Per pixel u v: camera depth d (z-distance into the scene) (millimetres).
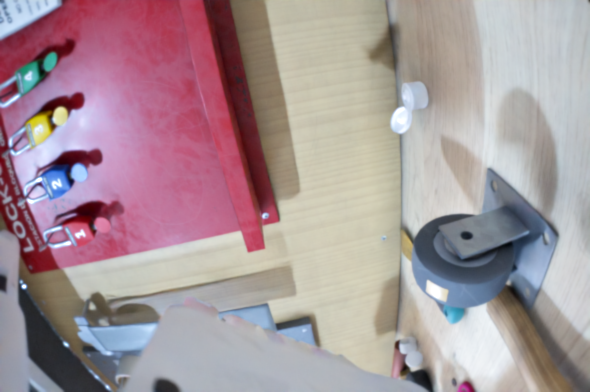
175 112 361
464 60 230
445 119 295
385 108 397
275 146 404
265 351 77
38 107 316
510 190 214
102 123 351
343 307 564
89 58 306
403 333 587
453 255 209
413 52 316
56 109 326
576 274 139
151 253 456
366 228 484
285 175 425
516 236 195
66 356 526
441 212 353
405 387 86
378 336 627
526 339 176
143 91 342
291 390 63
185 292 501
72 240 384
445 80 273
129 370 495
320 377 75
